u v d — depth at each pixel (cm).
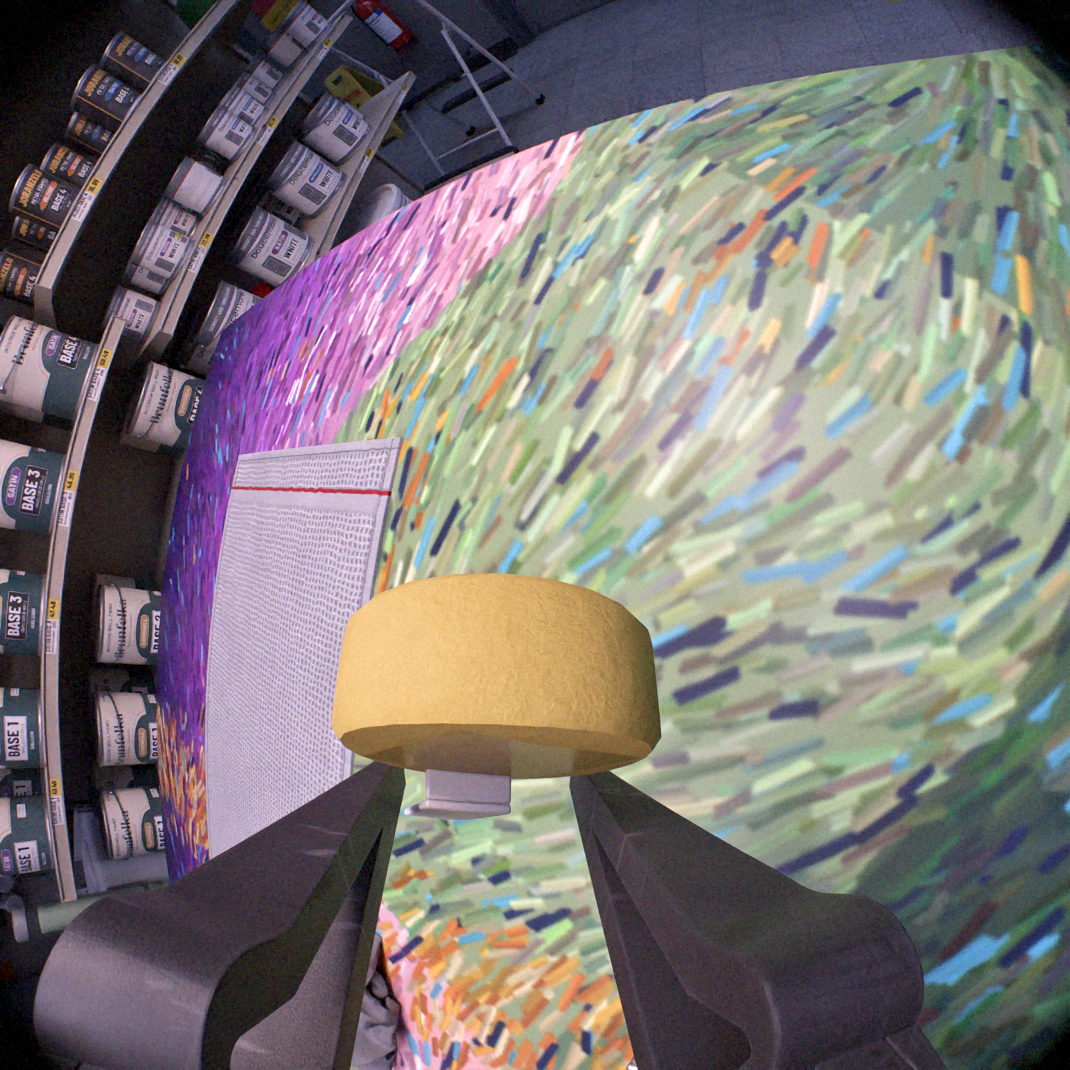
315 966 5.5
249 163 78.5
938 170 16.1
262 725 40.5
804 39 98.2
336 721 6.0
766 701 19.3
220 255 111.0
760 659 19.8
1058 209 12.6
